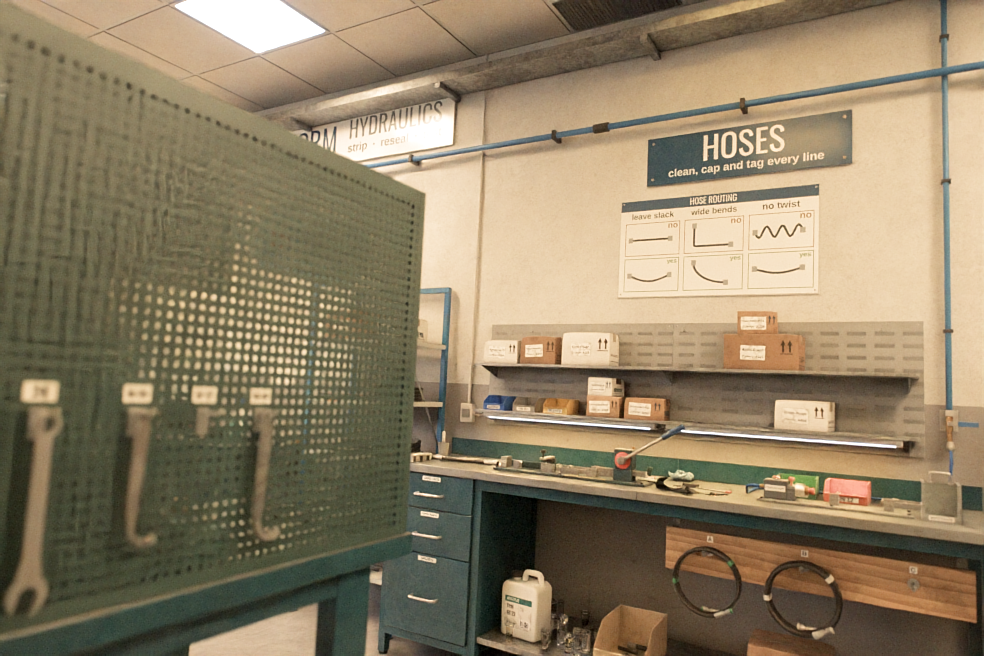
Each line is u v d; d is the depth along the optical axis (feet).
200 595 3.832
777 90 10.139
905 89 9.274
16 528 3.051
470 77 12.316
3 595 3.069
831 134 9.656
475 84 12.590
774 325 9.316
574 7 11.220
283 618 11.796
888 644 8.711
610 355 10.495
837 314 9.411
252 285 4.180
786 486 8.209
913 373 8.837
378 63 13.512
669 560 8.720
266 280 4.273
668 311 10.633
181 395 3.760
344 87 14.670
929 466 8.687
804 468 9.420
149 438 3.598
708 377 10.157
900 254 9.099
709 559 8.472
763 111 10.211
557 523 11.212
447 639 9.830
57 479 3.202
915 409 8.779
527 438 11.658
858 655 8.865
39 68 3.144
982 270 8.618
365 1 11.324
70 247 3.327
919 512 7.966
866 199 9.377
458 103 13.181
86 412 3.318
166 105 3.771
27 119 3.100
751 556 8.228
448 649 9.853
